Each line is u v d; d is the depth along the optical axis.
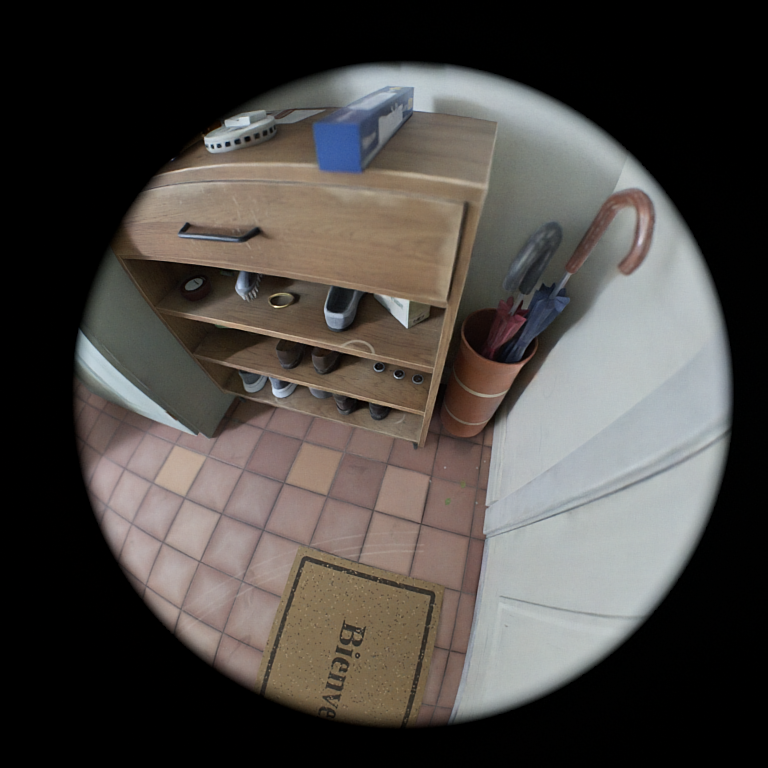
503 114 0.450
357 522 0.899
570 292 0.662
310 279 0.465
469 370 0.753
